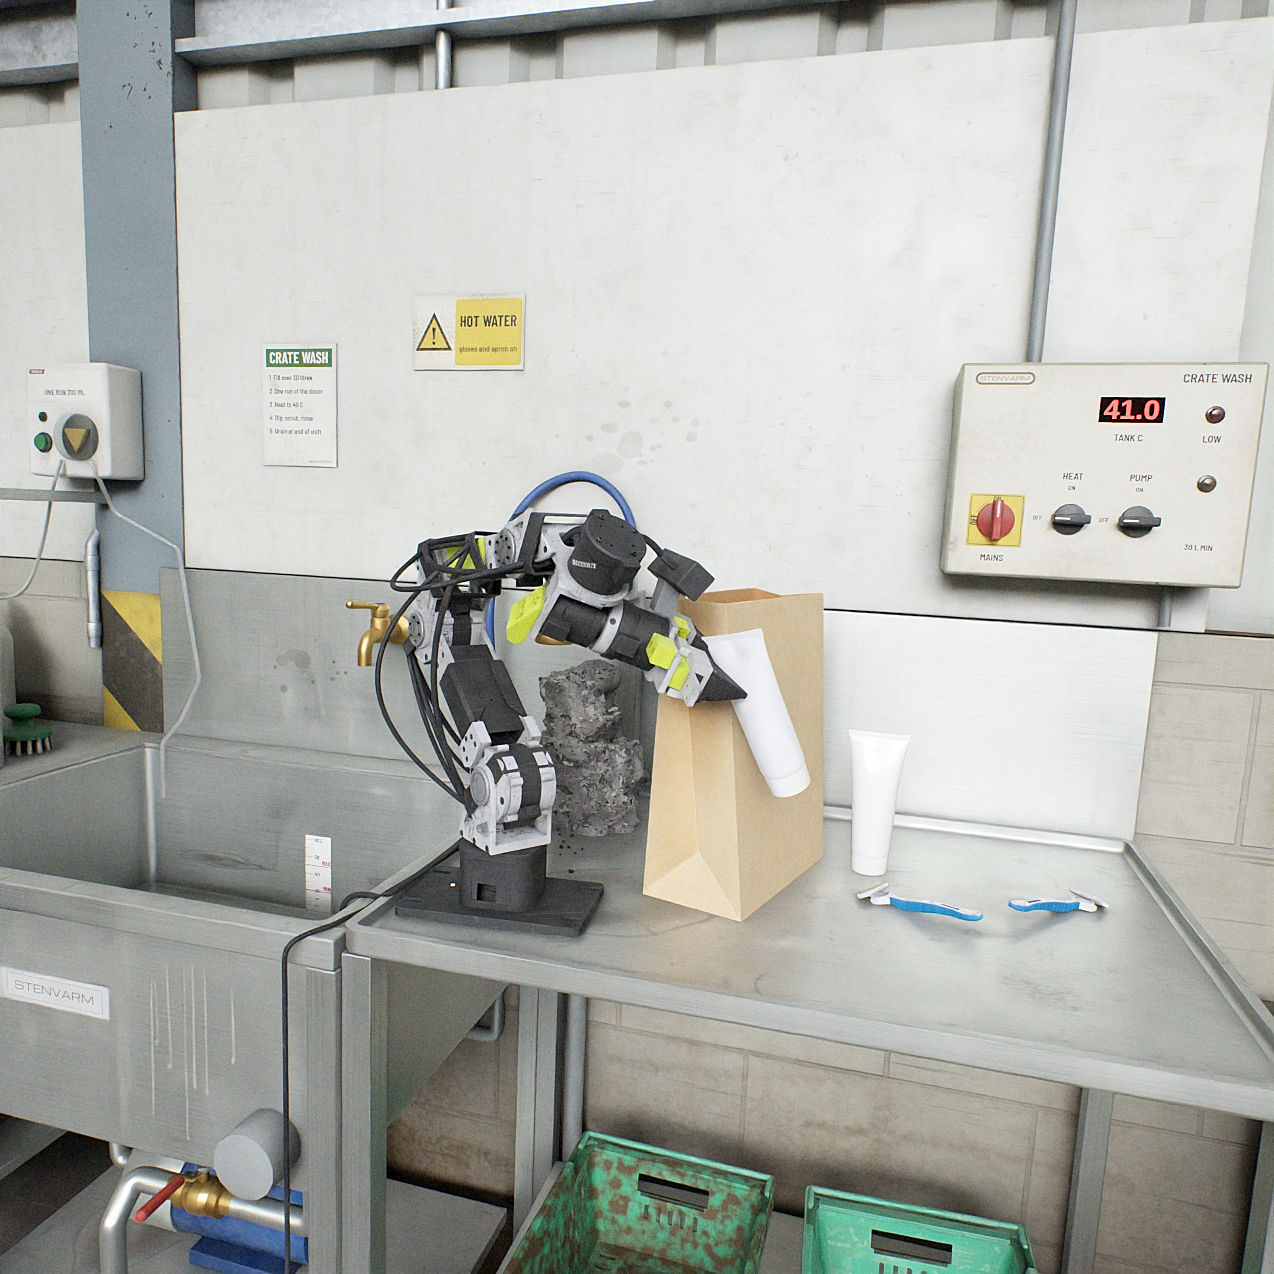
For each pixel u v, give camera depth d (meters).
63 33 1.723
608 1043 1.613
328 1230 0.993
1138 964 0.980
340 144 1.543
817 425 1.393
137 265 1.670
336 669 1.654
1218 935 1.332
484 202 1.489
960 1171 1.474
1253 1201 0.779
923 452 1.358
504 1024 1.664
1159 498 1.178
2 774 1.477
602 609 0.892
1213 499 1.162
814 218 1.359
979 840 1.357
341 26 1.523
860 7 1.390
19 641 1.855
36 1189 1.779
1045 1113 1.427
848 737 1.426
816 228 1.360
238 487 1.675
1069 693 1.335
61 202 1.702
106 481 1.745
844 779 1.436
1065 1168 1.429
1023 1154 1.444
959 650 1.368
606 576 0.842
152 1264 1.463
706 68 1.374
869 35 1.387
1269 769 1.289
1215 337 1.243
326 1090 0.972
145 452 1.714
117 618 1.775
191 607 1.721
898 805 1.419
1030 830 1.358
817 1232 1.300
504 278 1.496
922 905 1.074
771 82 1.353
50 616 1.826
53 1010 1.101
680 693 0.886
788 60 1.343
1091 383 1.182
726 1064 1.559
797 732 1.172
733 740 1.029
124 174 1.654
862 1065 1.496
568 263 1.465
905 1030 0.805
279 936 0.964
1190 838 1.326
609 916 1.043
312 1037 0.968
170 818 1.680
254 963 1.014
